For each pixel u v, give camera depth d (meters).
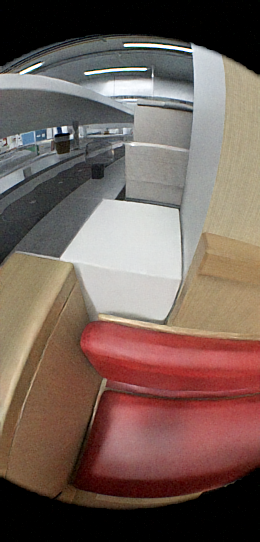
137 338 0.162
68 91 0.128
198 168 0.136
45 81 0.082
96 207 0.253
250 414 0.284
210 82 0.054
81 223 0.220
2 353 0.101
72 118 0.464
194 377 0.151
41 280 0.153
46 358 0.134
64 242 0.192
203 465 0.190
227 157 0.075
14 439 0.066
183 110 0.183
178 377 0.157
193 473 0.173
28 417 0.095
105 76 1.984
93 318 0.250
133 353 0.154
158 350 0.154
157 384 0.209
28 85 0.069
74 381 0.216
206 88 0.068
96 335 0.164
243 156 0.070
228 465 0.155
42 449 0.103
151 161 0.215
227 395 0.392
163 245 0.190
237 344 0.151
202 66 0.051
